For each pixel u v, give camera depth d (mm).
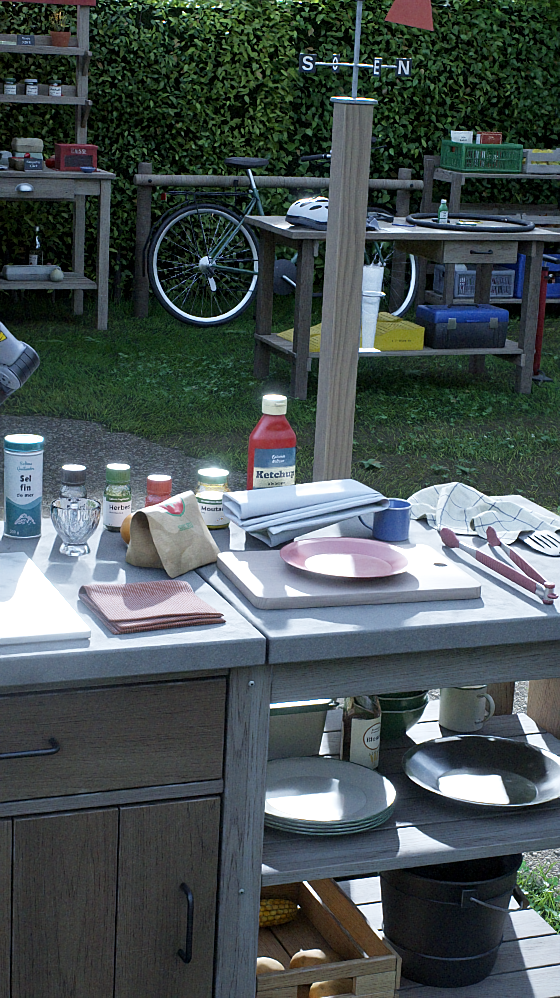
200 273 10929
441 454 7164
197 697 2358
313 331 8450
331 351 3516
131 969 2430
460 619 2450
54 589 2446
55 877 2352
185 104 10301
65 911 2370
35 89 9685
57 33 9633
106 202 9532
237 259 9934
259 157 10580
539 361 8938
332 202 3473
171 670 2298
